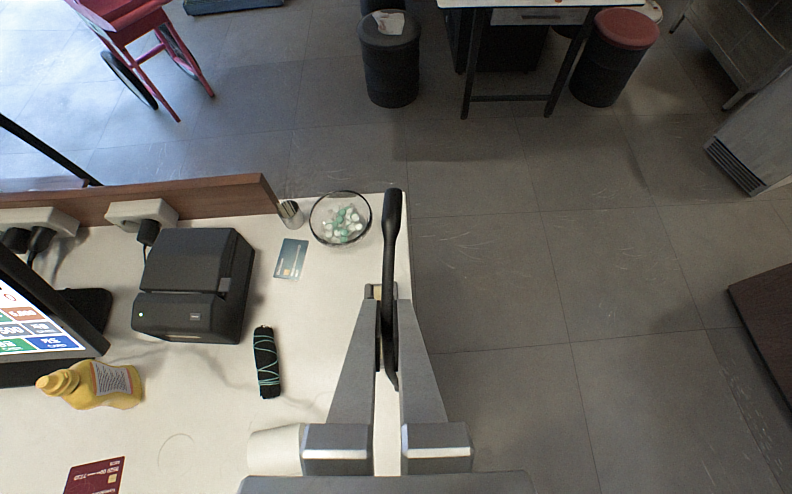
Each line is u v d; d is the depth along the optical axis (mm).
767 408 1349
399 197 187
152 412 579
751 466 1266
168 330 533
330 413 109
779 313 1297
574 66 2283
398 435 558
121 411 580
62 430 570
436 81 2231
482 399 1410
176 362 616
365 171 1927
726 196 1801
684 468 1266
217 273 560
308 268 693
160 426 569
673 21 2502
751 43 1894
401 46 1744
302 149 2011
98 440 561
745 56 1926
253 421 571
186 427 568
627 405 1372
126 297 675
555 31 2457
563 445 1319
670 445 1301
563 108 2107
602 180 1864
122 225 683
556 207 1796
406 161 1948
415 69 1960
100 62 2481
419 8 2619
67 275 700
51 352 554
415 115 2100
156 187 652
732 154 1792
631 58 1785
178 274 560
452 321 1558
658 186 1840
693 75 2232
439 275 1654
